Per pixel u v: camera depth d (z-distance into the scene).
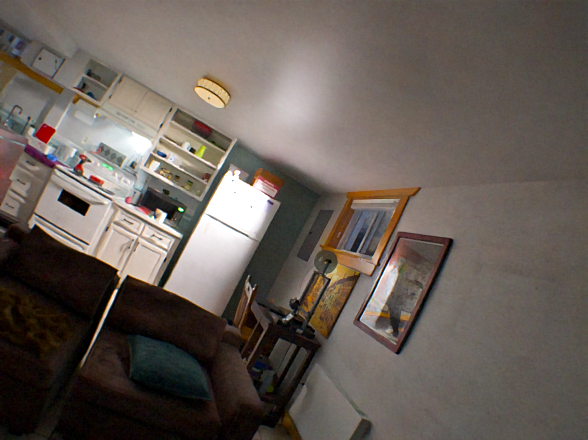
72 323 1.496
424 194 2.484
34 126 3.449
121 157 3.877
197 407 1.440
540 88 1.017
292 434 2.313
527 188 1.612
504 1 0.794
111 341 1.583
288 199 4.571
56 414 1.292
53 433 1.176
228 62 2.130
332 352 2.498
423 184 2.471
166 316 1.855
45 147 3.326
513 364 1.224
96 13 2.202
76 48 3.318
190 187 3.926
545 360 1.104
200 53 2.181
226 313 4.372
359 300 2.552
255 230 3.703
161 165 4.045
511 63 1.000
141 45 2.492
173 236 3.575
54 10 2.477
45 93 3.531
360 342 2.266
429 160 2.056
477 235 1.804
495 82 1.133
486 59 1.054
